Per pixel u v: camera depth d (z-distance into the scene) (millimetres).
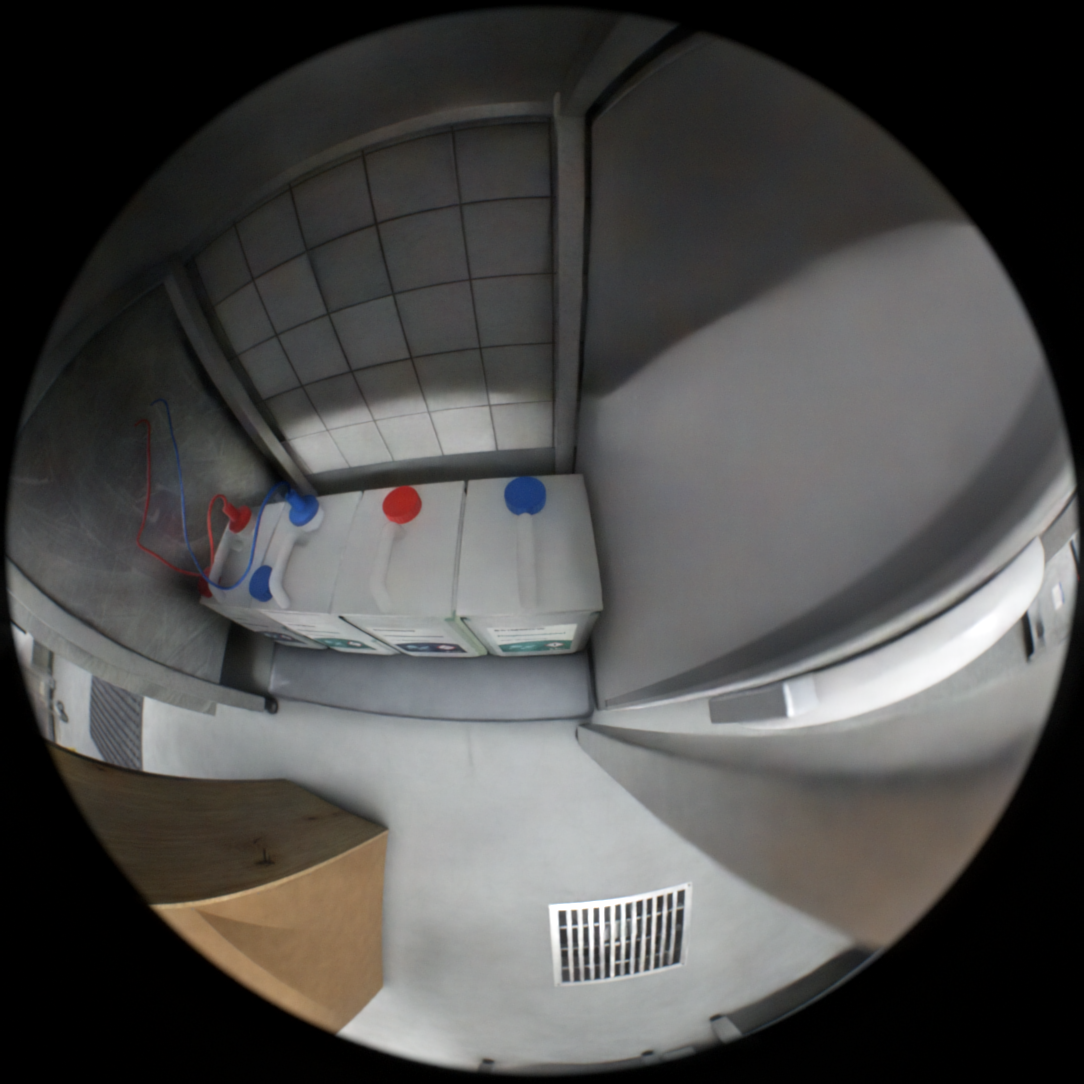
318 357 521
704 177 76
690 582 190
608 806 478
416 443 782
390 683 582
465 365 606
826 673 144
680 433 188
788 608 98
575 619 411
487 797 493
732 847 51
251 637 650
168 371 278
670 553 222
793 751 56
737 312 103
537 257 418
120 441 196
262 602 391
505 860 417
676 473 202
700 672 172
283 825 274
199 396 389
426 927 300
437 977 196
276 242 272
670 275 152
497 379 643
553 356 604
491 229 366
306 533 459
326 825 349
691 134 59
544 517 461
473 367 612
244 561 432
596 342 397
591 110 158
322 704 544
